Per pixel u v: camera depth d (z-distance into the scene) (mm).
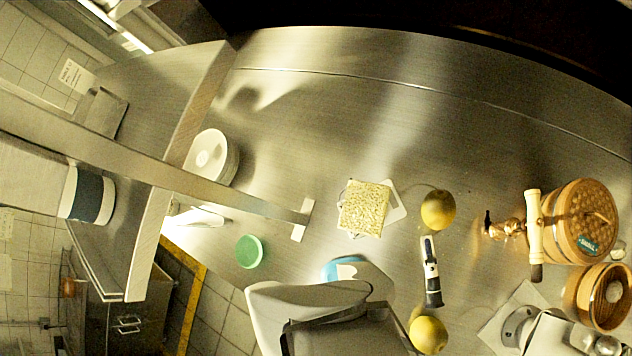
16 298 673
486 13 1343
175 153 235
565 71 1161
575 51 1059
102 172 276
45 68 732
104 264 228
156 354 1682
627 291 243
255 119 677
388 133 547
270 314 147
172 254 1846
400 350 98
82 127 120
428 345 346
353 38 643
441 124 513
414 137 526
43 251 938
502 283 397
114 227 234
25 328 693
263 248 573
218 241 618
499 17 1304
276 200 592
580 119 396
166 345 1666
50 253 995
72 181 185
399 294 458
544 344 238
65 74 342
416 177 505
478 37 1376
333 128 592
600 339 258
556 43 1122
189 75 247
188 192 238
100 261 227
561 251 283
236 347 1475
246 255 577
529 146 437
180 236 668
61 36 722
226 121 715
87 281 949
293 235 551
